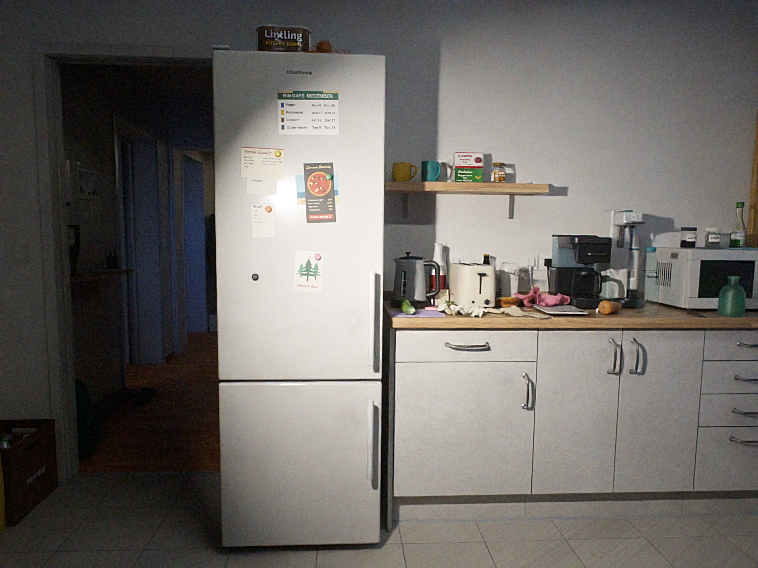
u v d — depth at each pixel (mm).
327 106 1911
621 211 2545
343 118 1920
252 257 1952
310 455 2043
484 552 2121
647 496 2380
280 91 1896
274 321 1981
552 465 2269
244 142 1908
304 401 2019
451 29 2567
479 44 2582
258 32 2257
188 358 5257
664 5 2615
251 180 1922
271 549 2124
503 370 2213
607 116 2654
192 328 6595
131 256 4908
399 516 2321
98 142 3693
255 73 1886
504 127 2630
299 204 1941
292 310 1981
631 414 2266
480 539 2210
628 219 2441
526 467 2263
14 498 2260
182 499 2509
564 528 2299
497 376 2214
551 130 2645
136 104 4365
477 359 2201
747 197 2740
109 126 3865
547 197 2679
